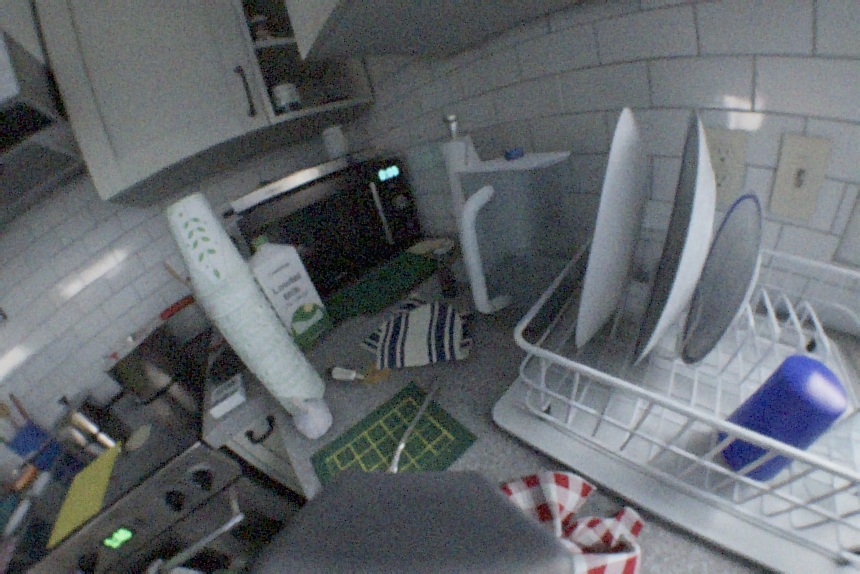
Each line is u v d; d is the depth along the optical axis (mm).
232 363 488
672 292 119
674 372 233
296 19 227
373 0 185
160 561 223
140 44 218
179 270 648
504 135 474
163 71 282
